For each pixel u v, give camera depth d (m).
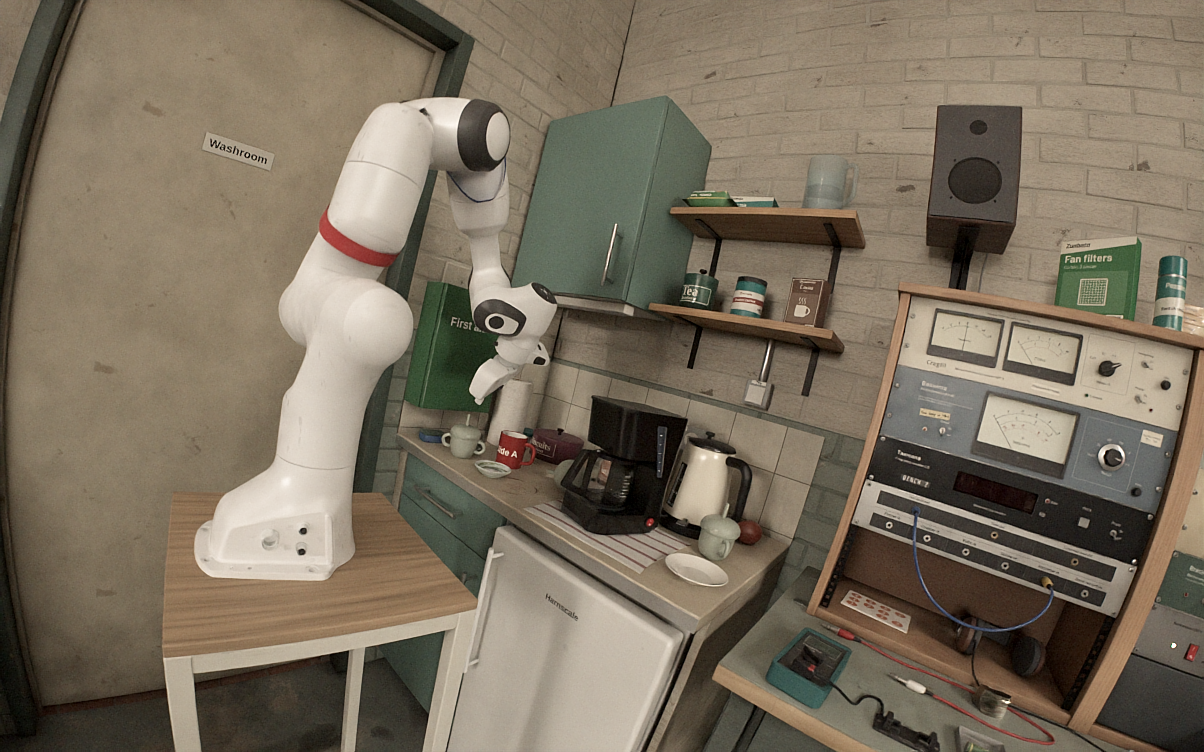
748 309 1.090
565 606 0.839
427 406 1.259
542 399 1.740
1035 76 0.693
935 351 0.676
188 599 0.413
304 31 0.925
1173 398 0.399
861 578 0.922
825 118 1.074
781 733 0.533
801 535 1.070
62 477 0.791
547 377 1.730
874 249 0.989
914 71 0.897
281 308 0.572
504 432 1.282
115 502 0.887
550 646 0.856
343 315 0.467
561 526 0.913
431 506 1.225
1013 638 0.645
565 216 1.331
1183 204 0.493
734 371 1.239
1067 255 0.582
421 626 0.534
